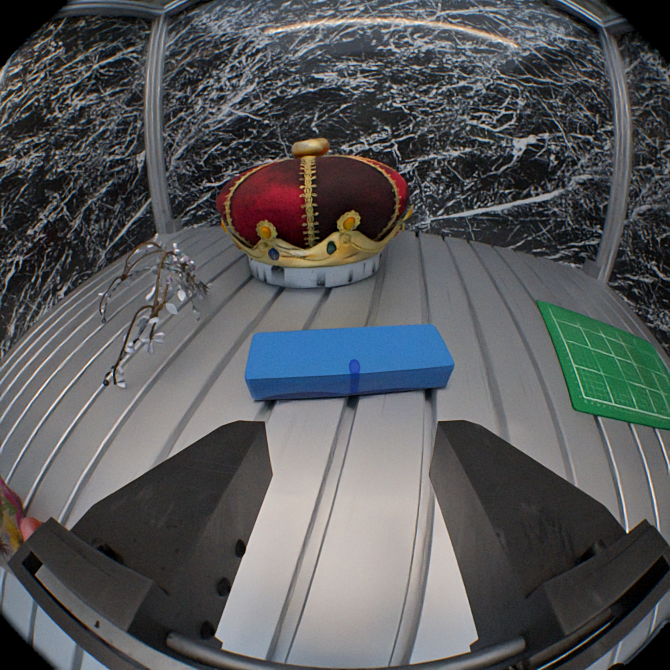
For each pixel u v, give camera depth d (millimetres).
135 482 55
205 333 280
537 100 304
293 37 329
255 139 514
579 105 256
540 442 168
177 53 337
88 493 122
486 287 371
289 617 95
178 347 262
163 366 240
